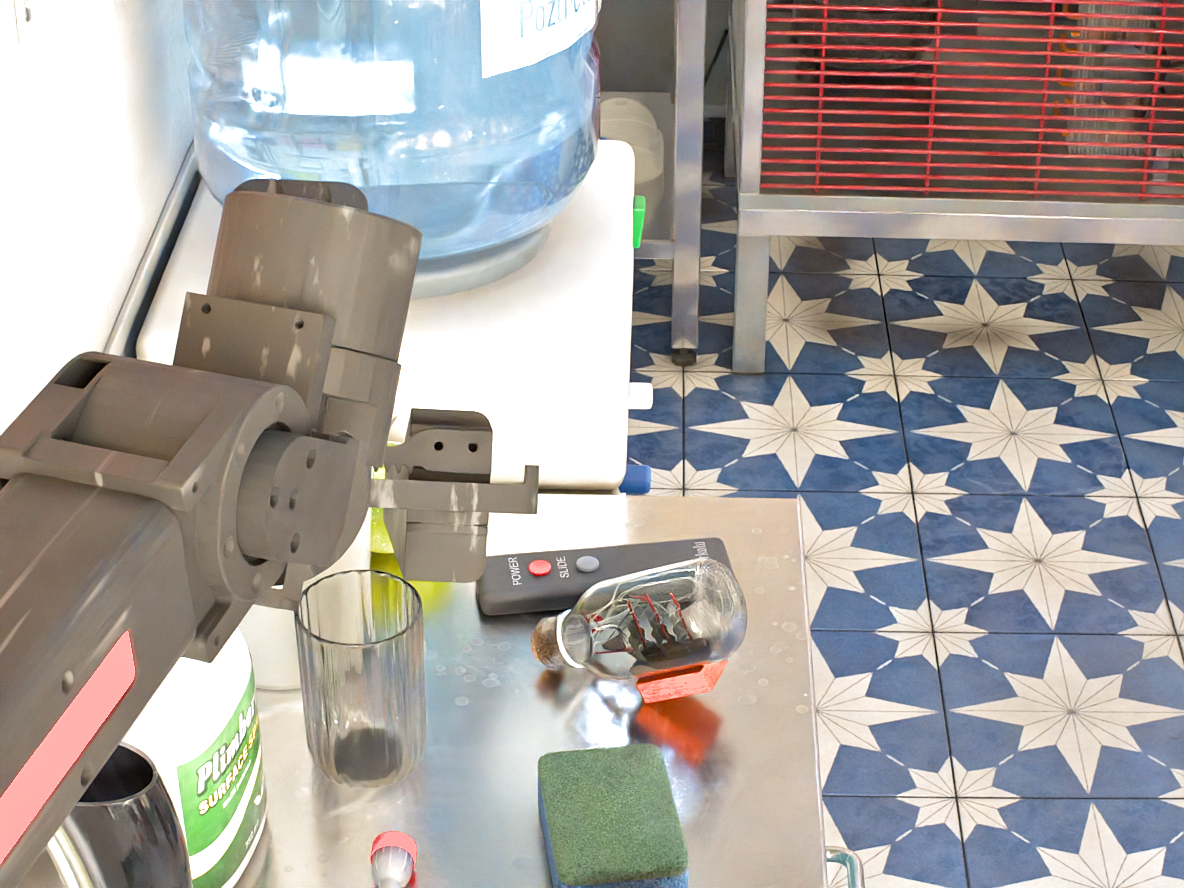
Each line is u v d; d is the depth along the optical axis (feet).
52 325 4.210
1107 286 11.336
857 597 9.166
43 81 4.093
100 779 3.393
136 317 4.864
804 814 3.883
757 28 9.709
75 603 1.813
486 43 4.430
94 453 1.954
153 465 1.937
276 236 2.217
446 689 4.183
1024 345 10.845
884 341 10.886
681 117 10.017
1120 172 10.324
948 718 8.514
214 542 1.979
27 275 4.029
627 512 4.659
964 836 7.962
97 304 4.555
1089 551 9.409
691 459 10.035
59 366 4.268
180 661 3.485
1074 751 8.336
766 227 10.218
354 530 2.258
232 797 3.653
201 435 1.966
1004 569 9.312
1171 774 8.211
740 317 10.472
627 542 4.570
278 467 2.008
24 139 3.981
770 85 9.873
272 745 4.053
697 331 10.593
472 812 3.899
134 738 3.493
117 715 1.875
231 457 1.972
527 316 4.739
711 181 12.353
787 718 4.100
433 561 2.680
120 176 4.723
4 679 1.738
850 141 10.600
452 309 4.768
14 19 3.887
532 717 4.113
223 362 2.197
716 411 10.368
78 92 4.350
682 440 10.170
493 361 4.661
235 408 1.998
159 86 5.070
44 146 4.117
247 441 1.998
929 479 9.880
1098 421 10.264
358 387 2.237
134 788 3.385
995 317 11.075
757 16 9.680
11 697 1.726
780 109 9.935
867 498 9.762
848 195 10.123
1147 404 10.384
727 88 12.088
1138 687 8.644
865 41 11.025
